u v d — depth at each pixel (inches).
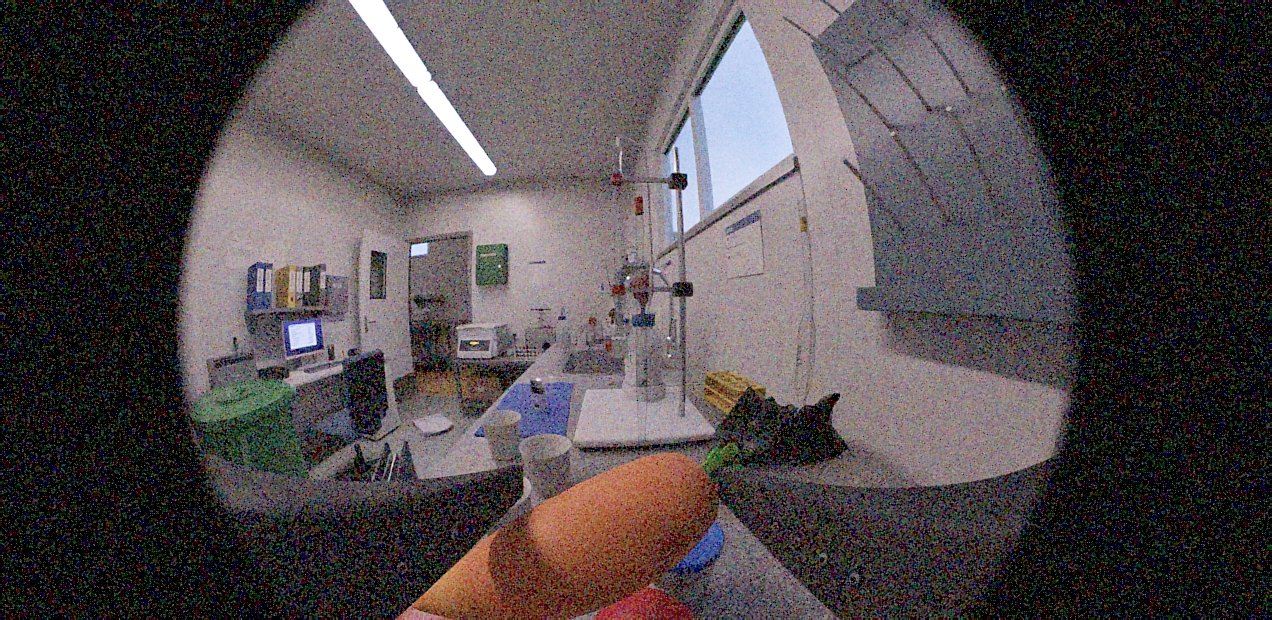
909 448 9.23
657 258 71.51
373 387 47.73
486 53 39.17
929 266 8.33
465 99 54.46
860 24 5.63
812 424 13.34
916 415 9.23
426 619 2.03
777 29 13.85
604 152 99.85
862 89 8.98
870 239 12.75
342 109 32.71
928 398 8.56
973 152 2.83
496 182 117.04
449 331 186.51
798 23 11.07
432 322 170.74
